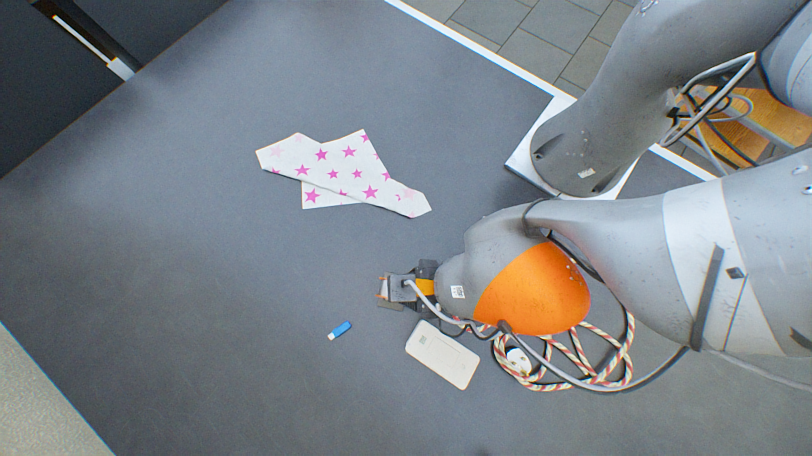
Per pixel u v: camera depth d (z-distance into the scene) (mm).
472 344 608
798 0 303
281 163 724
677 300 202
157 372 593
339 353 603
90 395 581
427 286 453
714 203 196
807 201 158
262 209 697
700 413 571
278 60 829
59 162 734
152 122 769
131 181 719
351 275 650
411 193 699
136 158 737
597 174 620
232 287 643
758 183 184
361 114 775
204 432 562
